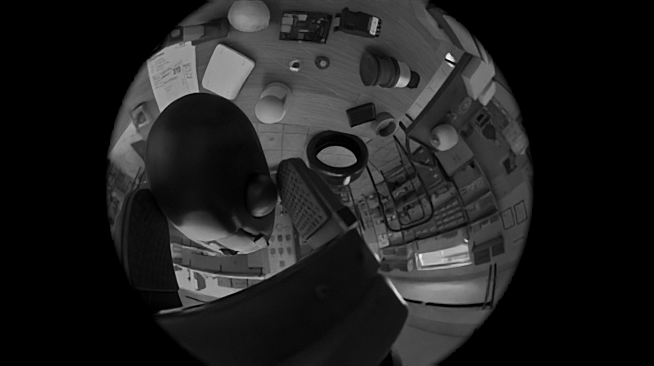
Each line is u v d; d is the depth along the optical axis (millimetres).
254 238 70
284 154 1604
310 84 257
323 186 63
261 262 1402
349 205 4493
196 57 82
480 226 717
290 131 1281
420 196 1729
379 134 404
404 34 101
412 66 184
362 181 2759
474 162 951
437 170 1419
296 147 1527
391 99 305
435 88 735
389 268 2587
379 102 319
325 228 60
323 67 193
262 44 134
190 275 806
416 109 1069
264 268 1374
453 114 289
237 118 50
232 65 142
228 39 89
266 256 1473
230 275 1024
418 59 156
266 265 1405
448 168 1320
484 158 750
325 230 60
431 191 1513
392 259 2756
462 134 1110
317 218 57
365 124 405
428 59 142
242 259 1332
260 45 135
